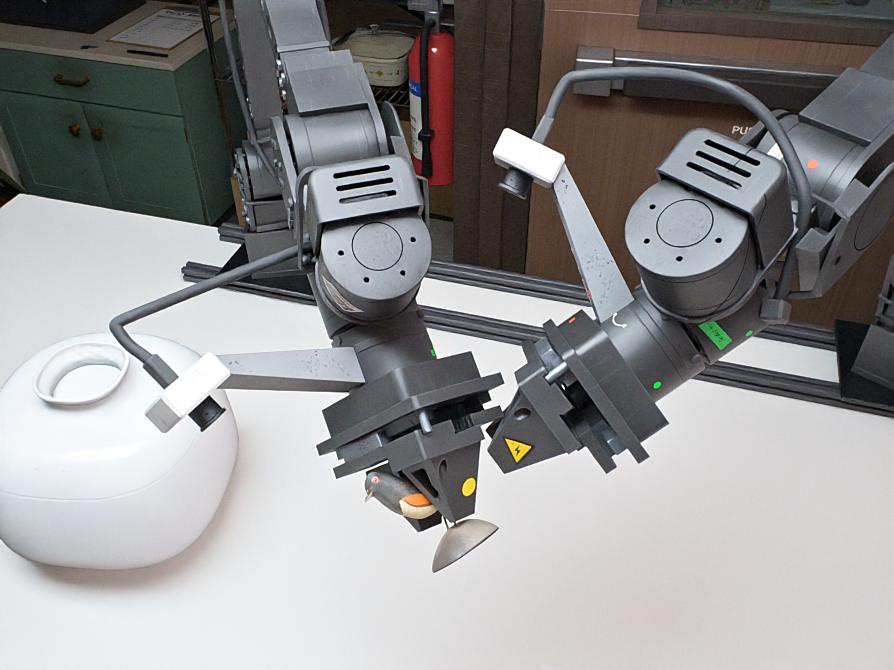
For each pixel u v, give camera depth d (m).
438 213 2.568
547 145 1.470
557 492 0.814
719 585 0.734
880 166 0.435
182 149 2.499
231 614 0.714
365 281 0.422
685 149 0.392
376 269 0.417
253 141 0.894
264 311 1.032
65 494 0.639
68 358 0.703
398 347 0.466
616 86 1.341
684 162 0.389
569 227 0.442
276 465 0.842
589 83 1.322
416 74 1.624
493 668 0.676
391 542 0.770
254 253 1.018
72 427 0.659
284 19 0.537
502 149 0.436
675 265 0.378
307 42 0.532
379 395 0.452
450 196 2.510
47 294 1.061
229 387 0.444
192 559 0.757
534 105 1.482
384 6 4.438
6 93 2.583
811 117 0.441
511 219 1.652
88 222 1.190
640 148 1.439
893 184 0.427
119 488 0.643
